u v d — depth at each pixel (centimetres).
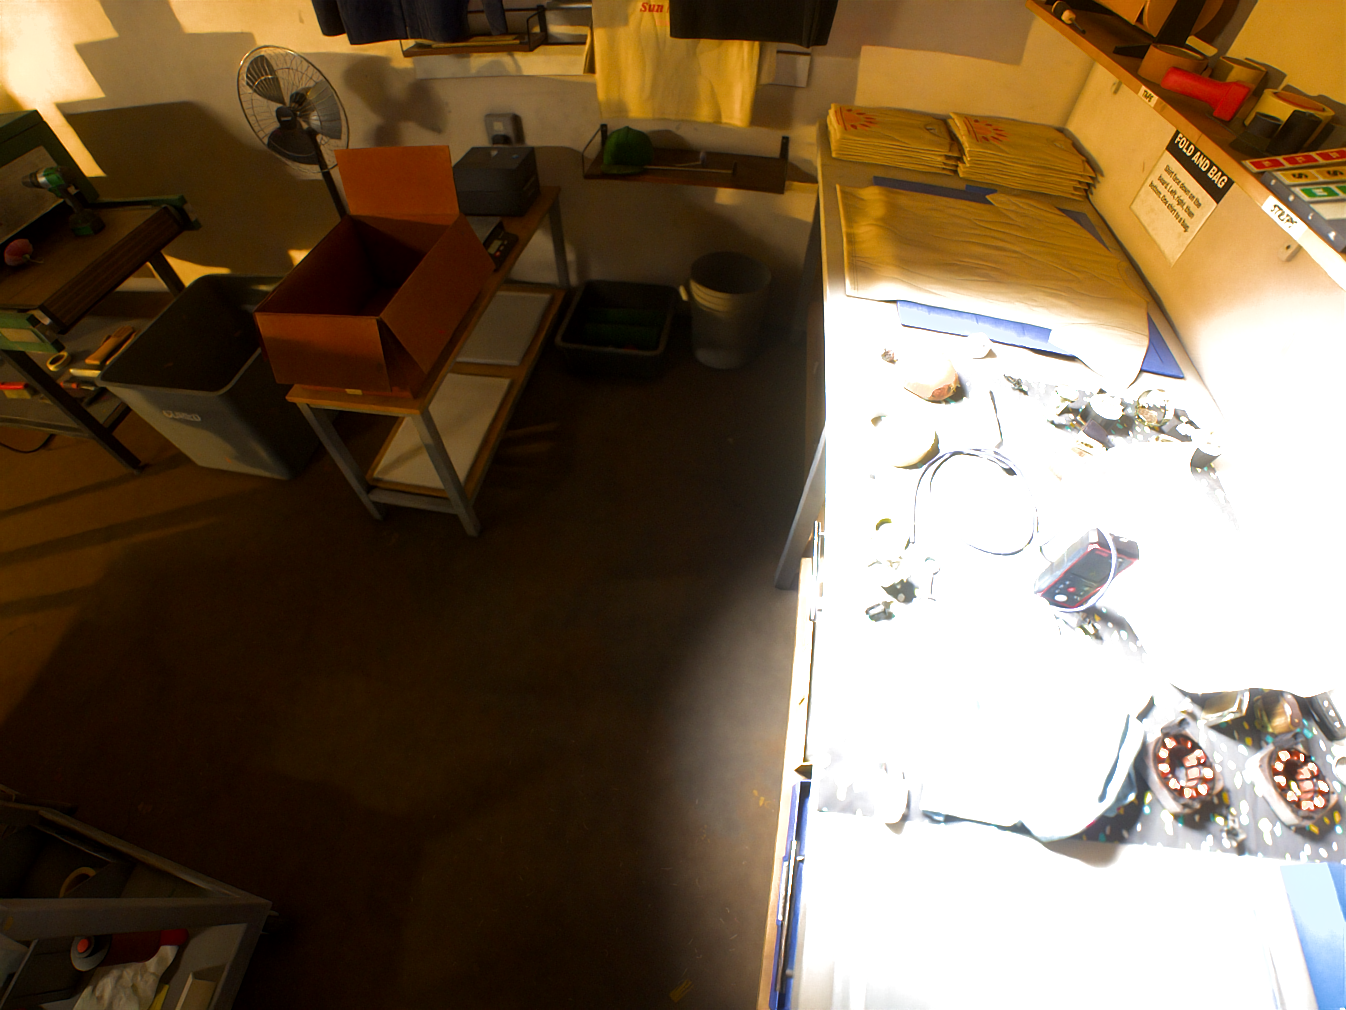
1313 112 58.6
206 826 132.2
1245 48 84.5
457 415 190.5
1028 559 72.7
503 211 183.5
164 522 189.5
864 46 146.2
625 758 144.5
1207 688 58.7
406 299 120.6
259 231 240.1
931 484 80.1
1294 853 49.8
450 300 134.1
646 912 123.3
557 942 119.7
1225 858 50.4
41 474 205.7
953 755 57.4
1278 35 77.6
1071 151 135.2
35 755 140.9
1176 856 51.0
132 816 132.6
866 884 51.0
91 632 164.2
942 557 73.3
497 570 176.5
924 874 51.2
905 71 149.1
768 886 125.8
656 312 230.3
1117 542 57.4
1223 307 90.1
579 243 224.1
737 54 144.0
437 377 139.0
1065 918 47.8
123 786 137.0
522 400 217.6
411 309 122.0
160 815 133.2
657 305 235.9
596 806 137.6
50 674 155.5
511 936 120.3
